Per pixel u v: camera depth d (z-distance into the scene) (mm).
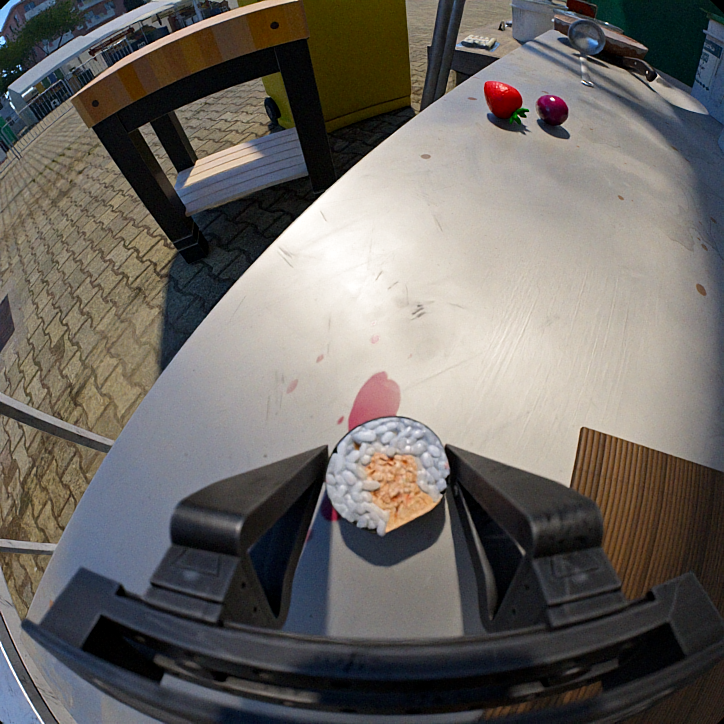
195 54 618
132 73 589
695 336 151
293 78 790
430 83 818
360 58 1377
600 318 165
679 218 195
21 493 982
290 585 95
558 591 51
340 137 1689
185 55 609
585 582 51
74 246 1682
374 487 120
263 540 101
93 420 1093
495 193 216
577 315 168
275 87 1552
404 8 1180
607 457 131
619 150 240
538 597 54
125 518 148
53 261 1677
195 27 648
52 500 965
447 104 289
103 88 584
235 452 159
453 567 126
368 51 1356
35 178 2949
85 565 136
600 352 157
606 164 228
